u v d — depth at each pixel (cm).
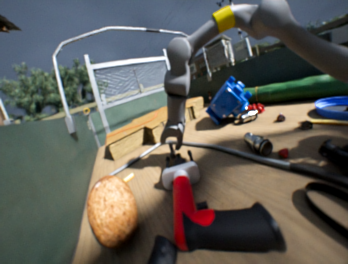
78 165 36.3
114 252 15.8
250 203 17.9
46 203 15.1
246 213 13.5
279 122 38.1
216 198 21.8
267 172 22.3
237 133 43.3
